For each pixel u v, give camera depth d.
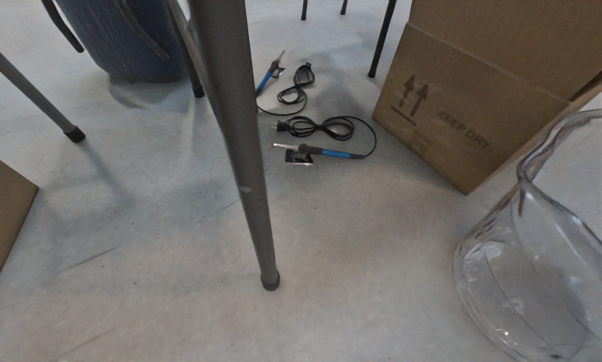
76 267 0.427
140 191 0.521
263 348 0.365
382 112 0.634
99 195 0.513
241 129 0.150
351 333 0.379
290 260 0.443
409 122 0.575
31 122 0.636
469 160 0.492
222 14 0.103
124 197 0.511
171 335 0.372
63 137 0.608
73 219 0.479
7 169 0.457
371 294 0.412
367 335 0.378
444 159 0.538
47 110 0.525
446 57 0.448
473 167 0.491
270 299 0.404
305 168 0.568
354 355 0.363
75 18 0.613
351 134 0.631
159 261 0.436
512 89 0.386
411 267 0.440
